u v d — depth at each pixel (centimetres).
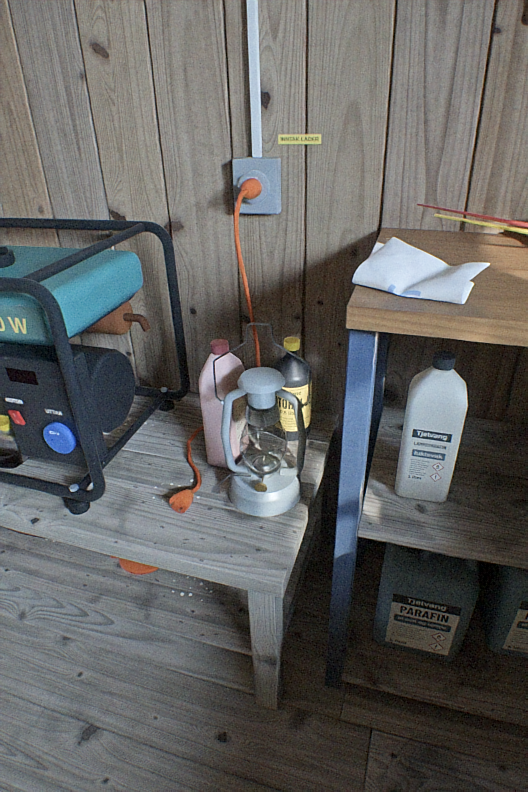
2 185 112.4
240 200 85.9
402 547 96.6
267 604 83.7
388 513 82.0
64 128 101.1
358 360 64.3
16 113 102.4
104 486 86.6
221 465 100.2
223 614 103.6
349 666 104.2
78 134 100.9
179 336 108.4
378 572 124.8
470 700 97.0
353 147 87.5
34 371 79.0
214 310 113.1
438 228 90.1
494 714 94.6
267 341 113.1
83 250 81.4
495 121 79.0
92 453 82.2
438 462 78.9
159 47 88.1
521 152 80.1
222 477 98.6
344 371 111.2
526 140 79.0
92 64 92.8
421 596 95.6
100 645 115.9
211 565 80.1
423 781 90.1
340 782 90.6
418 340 102.3
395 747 95.5
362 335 62.4
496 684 99.4
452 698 97.5
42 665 111.7
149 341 122.9
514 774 90.2
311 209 95.2
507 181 82.9
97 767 93.5
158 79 91.0
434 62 77.4
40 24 91.6
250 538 84.8
